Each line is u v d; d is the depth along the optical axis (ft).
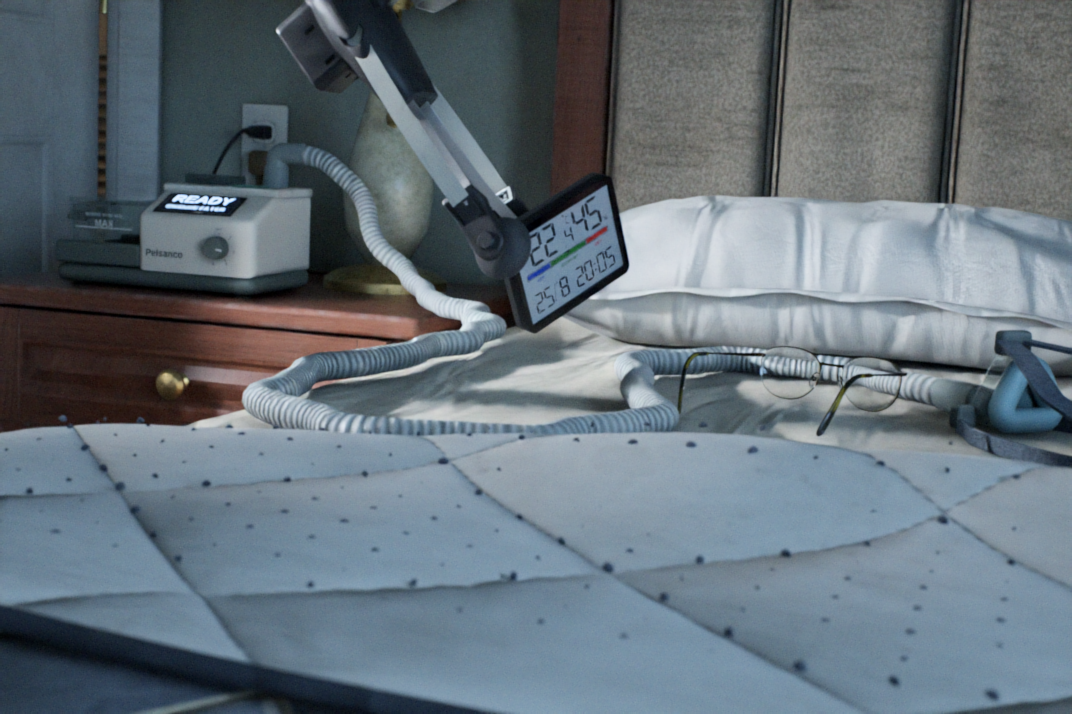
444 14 7.014
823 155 6.195
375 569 2.014
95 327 6.011
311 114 7.257
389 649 1.669
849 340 4.810
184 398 5.962
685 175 6.388
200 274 5.985
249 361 5.839
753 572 2.095
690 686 1.616
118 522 2.191
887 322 4.755
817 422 3.759
